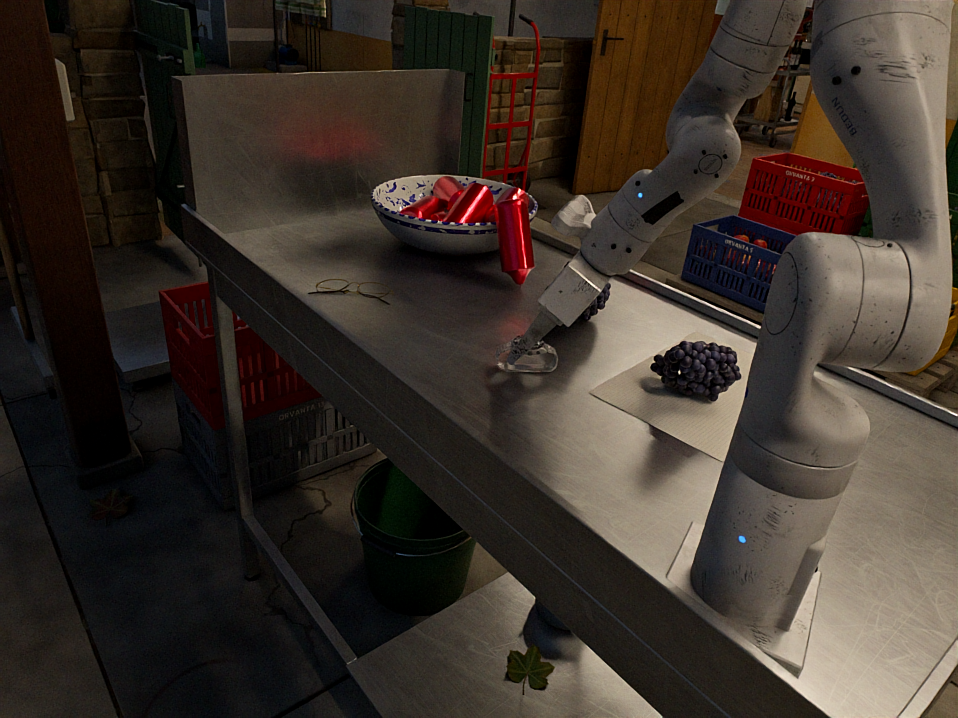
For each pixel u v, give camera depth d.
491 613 1.431
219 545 1.824
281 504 1.979
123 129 3.377
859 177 3.245
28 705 1.400
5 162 1.548
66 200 1.646
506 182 4.824
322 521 1.931
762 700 0.502
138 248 3.576
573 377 0.974
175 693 1.449
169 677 1.480
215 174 1.317
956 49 3.789
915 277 0.446
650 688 0.639
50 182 1.609
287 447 1.978
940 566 0.693
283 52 9.331
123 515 1.894
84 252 1.721
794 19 0.633
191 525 1.880
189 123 1.248
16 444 2.128
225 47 9.345
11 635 1.539
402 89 1.493
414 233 1.260
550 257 1.385
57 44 3.090
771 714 0.498
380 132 1.503
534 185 5.198
